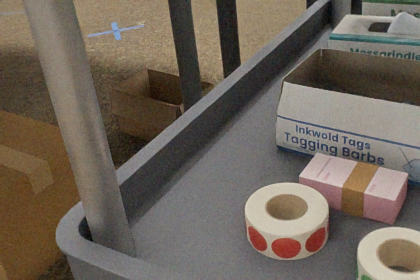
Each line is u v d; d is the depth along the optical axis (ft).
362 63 1.510
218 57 6.244
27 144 3.380
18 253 3.133
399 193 1.151
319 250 1.116
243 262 1.109
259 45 6.443
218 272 1.092
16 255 3.124
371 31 1.809
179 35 2.770
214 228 1.215
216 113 1.557
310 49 2.105
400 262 1.047
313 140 1.383
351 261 1.079
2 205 2.964
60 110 0.912
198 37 6.937
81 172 0.978
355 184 1.184
